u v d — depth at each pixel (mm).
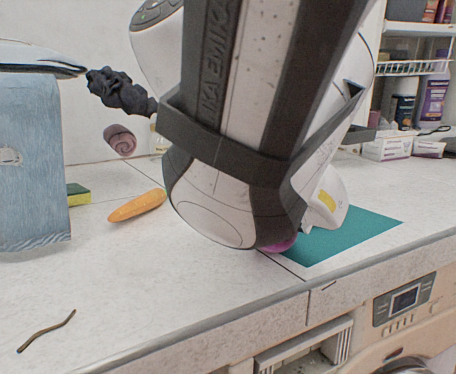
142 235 573
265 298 431
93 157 927
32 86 476
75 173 853
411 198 743
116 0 853
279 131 163
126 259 506
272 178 184
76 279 461
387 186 809
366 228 610
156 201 657
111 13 855
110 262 498
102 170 878
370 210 682
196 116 181
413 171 917
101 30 855
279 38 131
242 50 141
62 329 379
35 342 362
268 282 462
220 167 188
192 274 475
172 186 243
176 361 380
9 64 562
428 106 1322
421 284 663
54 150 495
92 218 627
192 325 386
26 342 356
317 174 250
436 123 1347
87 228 592
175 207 261
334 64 139
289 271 488
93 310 407
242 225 230
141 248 535
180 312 406
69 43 829
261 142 173
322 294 477
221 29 137
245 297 432
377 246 554
